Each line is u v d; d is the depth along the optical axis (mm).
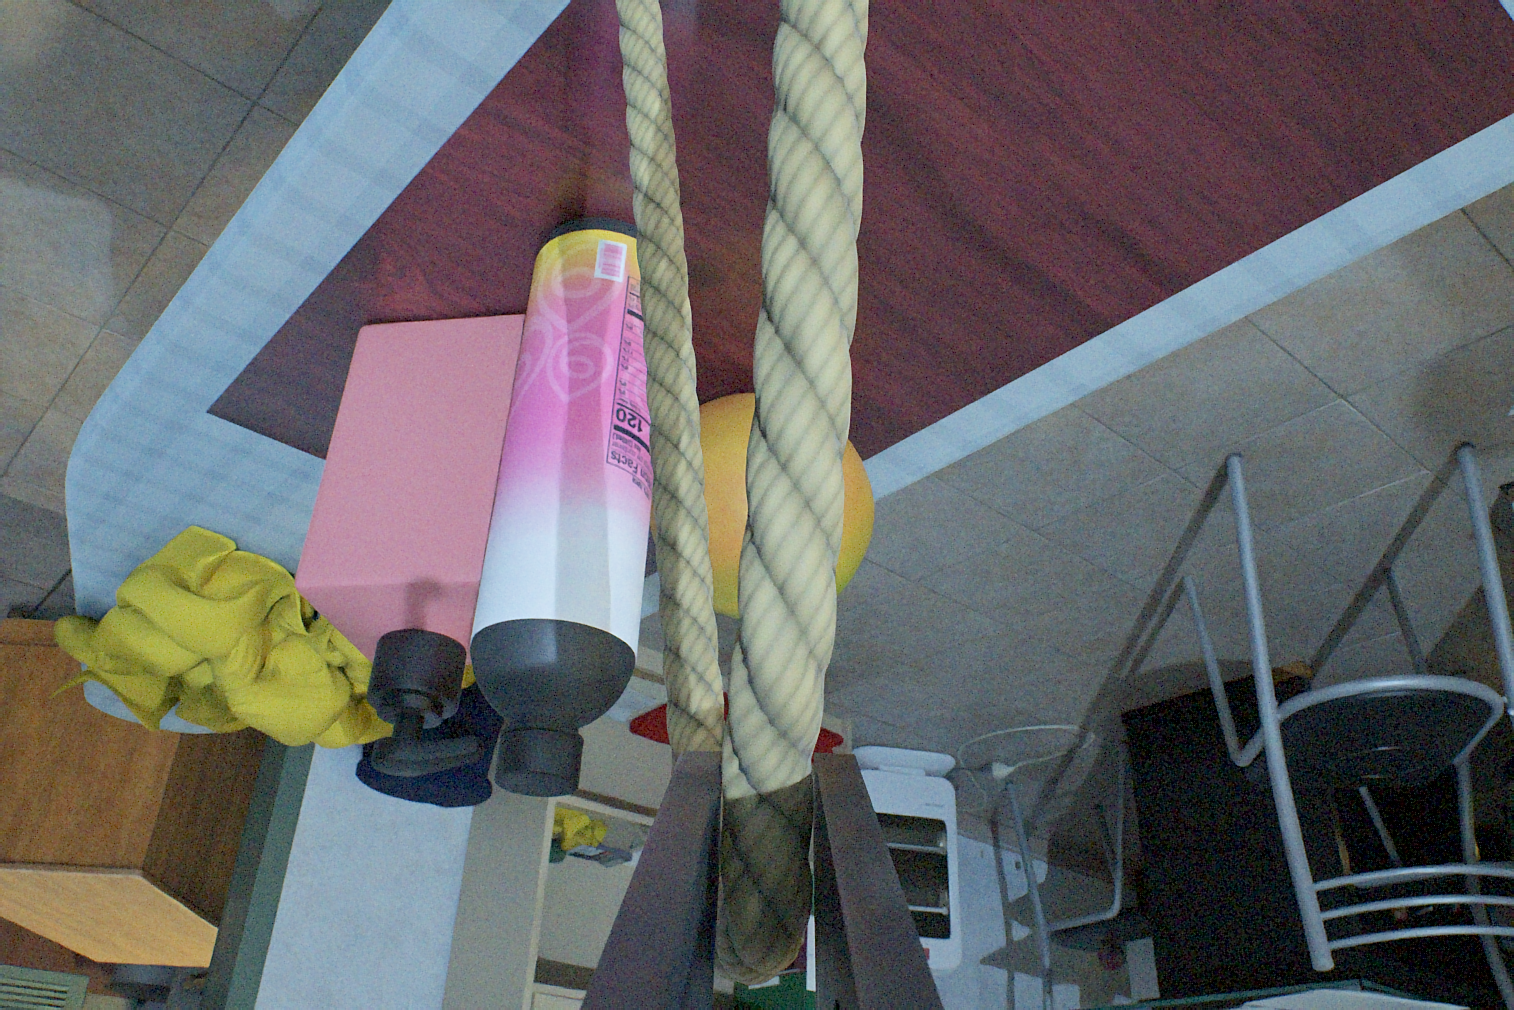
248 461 622
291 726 735
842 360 118
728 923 131
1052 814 3954
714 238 468
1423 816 3253
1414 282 1738
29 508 2456
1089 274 478
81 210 1712
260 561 712
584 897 2917
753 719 120
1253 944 2698
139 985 5077
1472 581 2496
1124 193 441
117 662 780
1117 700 3109
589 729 3107
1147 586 2568
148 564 718
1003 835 4071
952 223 457
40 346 1989
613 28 388
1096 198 443
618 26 387
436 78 408
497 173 444
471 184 449
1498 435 2052
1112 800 3807
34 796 2641
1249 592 2036
